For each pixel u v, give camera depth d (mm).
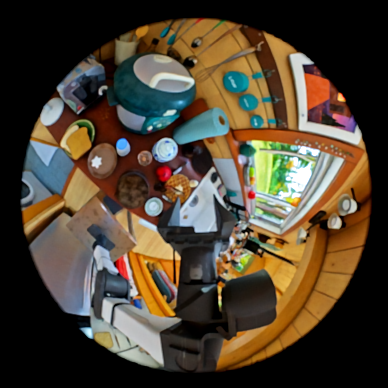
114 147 242
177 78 83
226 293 52
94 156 184
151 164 391
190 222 968
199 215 1010
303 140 128
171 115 205
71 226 134
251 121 232
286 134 175
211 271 88
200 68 119
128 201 222
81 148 115
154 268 1398
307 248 237
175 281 86
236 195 866
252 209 1042
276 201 631
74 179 396
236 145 407
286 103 89
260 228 1078
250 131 290
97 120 130
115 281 91
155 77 63
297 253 738
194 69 128
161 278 1113
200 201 984
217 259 4692
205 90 222
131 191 221
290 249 855
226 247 162
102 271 82
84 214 202
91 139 143
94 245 180
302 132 114
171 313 440
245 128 306
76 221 162
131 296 387
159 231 130
